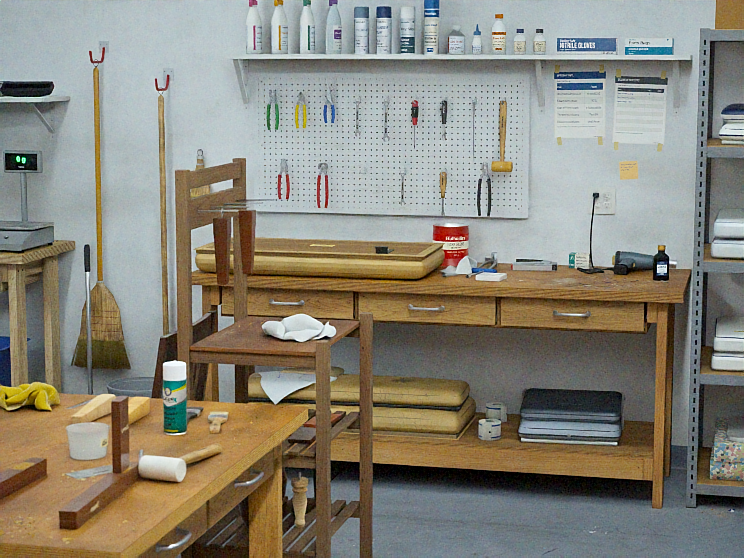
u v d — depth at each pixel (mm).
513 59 6784
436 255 6566
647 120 6686
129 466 3746
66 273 7406
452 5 6815
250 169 7127
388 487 6548
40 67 7298
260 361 4700
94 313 7274
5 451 4058
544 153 6807
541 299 6240
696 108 6633
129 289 7342
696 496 6422
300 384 6643
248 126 7102
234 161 5178
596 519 6105
